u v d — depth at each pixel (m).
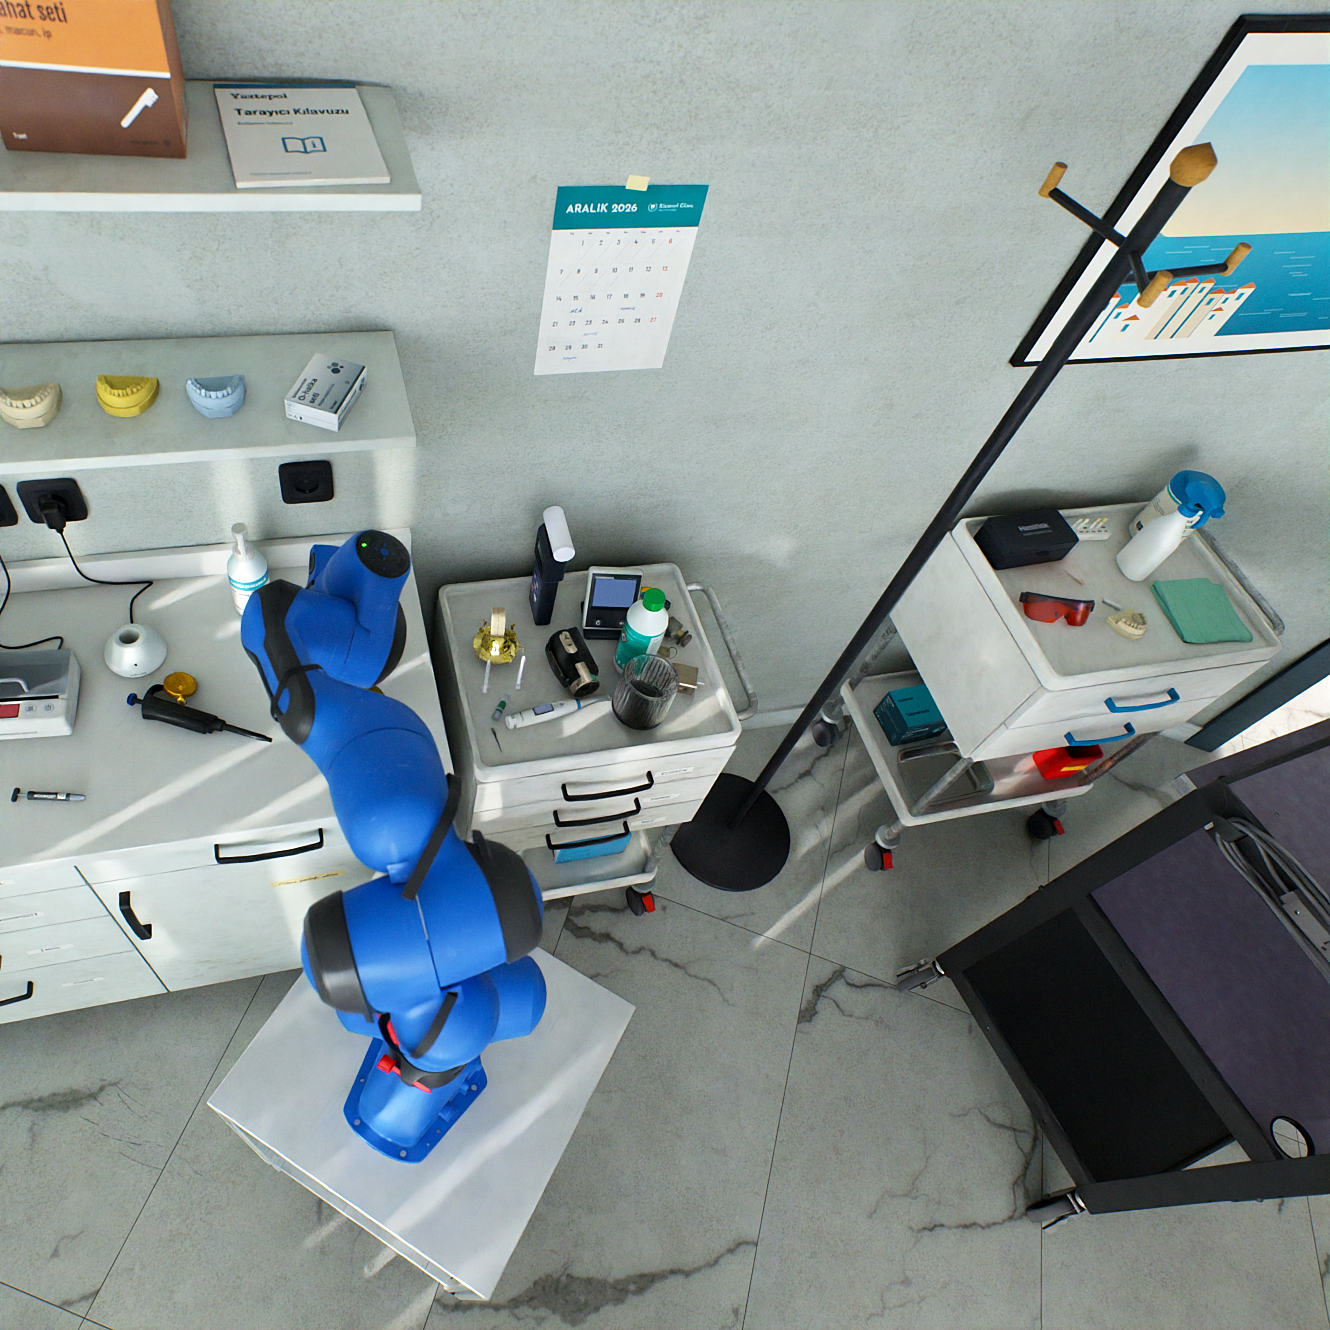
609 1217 1.935
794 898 2.391
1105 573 1.962
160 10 0.822
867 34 1.119
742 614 2.158
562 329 1.372
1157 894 1.766
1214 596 1.950
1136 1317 1.970
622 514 1.761
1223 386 1.860
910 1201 2.030
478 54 1.037
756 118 1.173
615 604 1.694
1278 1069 1.607
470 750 1.573
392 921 0.790
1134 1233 2.058
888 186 1.299
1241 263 1.559
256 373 1.219
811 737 2.675
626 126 1.143
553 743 1.597
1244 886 1.803
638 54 1.076
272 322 1.254
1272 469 2.128
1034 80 1.220
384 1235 1.746
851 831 2.522
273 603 1.018
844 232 1.346
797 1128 2.082
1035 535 1.899
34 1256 1.772
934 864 2.500
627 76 1.094
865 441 1.746
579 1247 1.898
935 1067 2.199
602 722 1.634
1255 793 1.446
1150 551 1.898
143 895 1.536
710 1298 1.880
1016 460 1.905
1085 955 2.198
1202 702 2.039
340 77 1.024
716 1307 1.873
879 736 2.413
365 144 0.955
